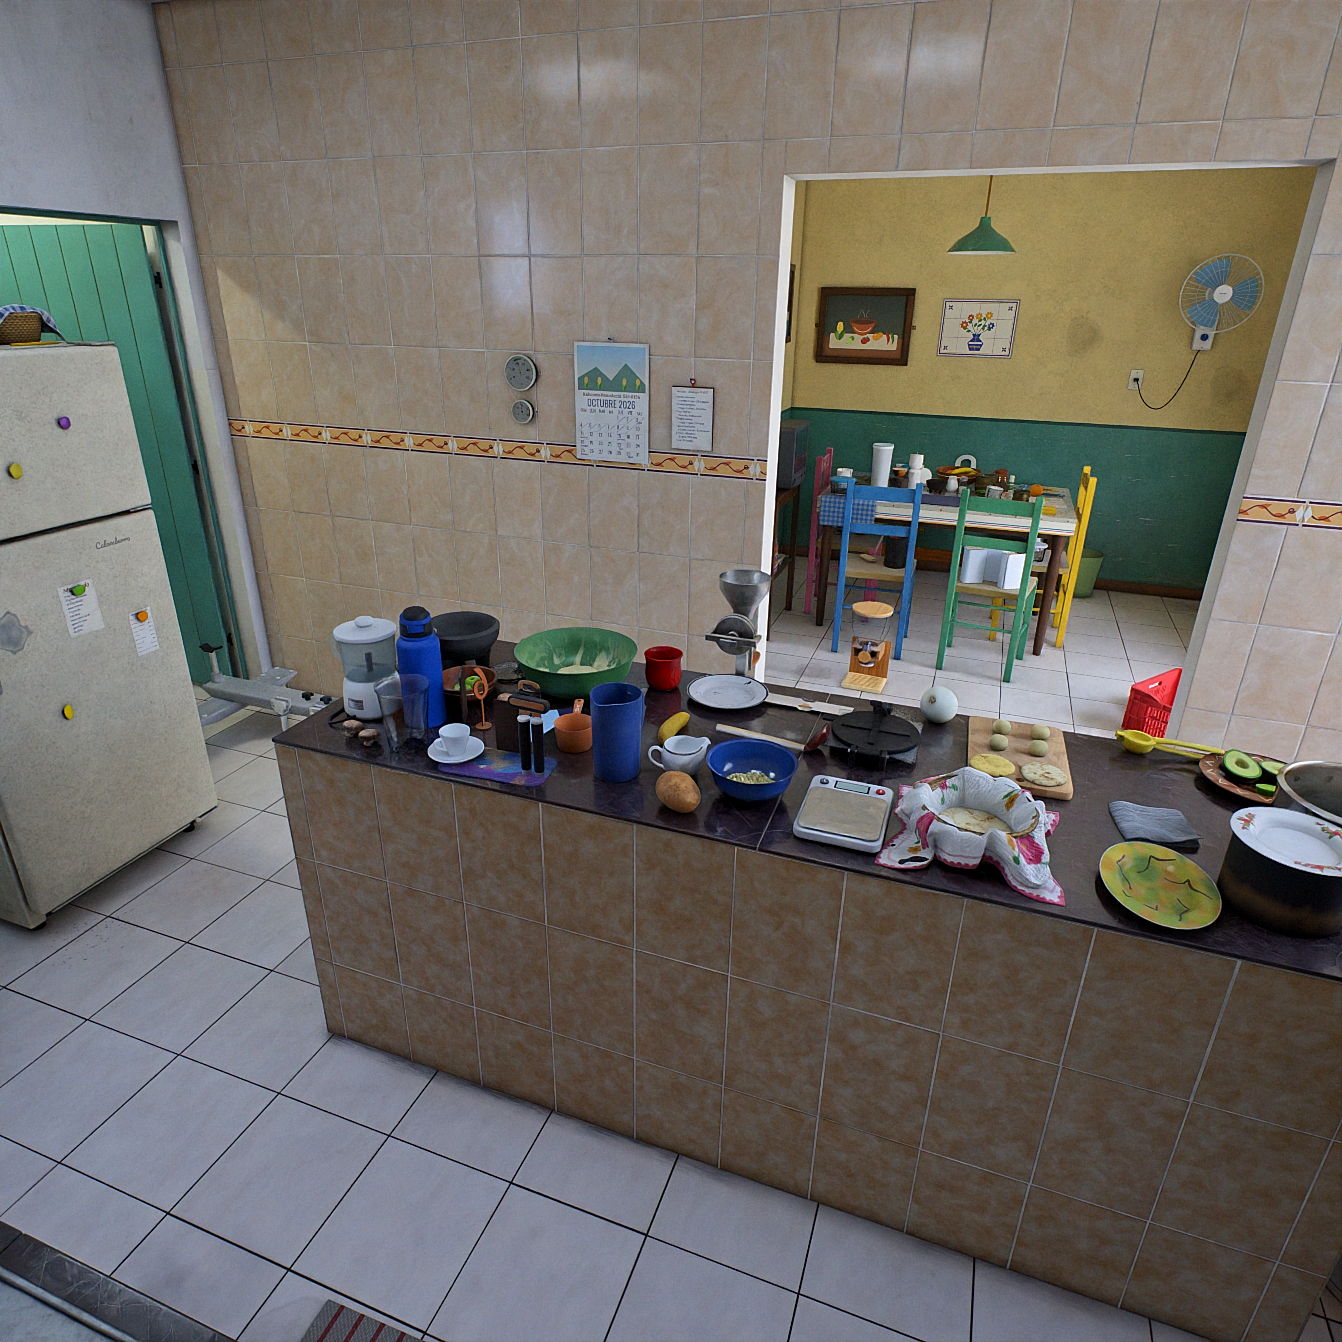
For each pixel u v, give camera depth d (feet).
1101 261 16.714
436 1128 6.555
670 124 8.733
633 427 10.016
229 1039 7.304
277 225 10.709
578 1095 6.534
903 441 19.188
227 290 11.314
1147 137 7.454
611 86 8.797
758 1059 5.750
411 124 9.660
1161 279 16.486
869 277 18.231
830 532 15.833
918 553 19.338
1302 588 8.277
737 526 10.041
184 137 10.715
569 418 10.284
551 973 6.148
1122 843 5.092
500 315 10.115
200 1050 7.196
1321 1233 4.751
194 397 11.902
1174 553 18.114
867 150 8.216
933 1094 5.343
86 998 7.703
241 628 13.220
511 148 9.371
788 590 17.183
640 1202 6.042
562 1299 5.456
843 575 14.770
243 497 12.511
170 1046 7.229
